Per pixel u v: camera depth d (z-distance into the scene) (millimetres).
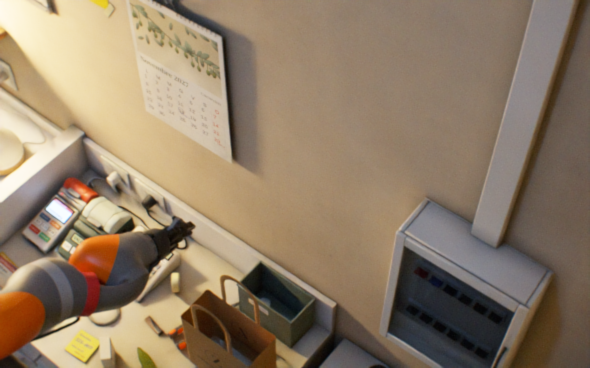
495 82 1379
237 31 1751
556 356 1772
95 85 2352
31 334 1508
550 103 1329
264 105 1868
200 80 1937
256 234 2307
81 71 2353
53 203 2570
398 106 1579
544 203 1491
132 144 2446
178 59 1939
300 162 1926
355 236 1983
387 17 1443
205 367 2250
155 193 2498
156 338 2347
